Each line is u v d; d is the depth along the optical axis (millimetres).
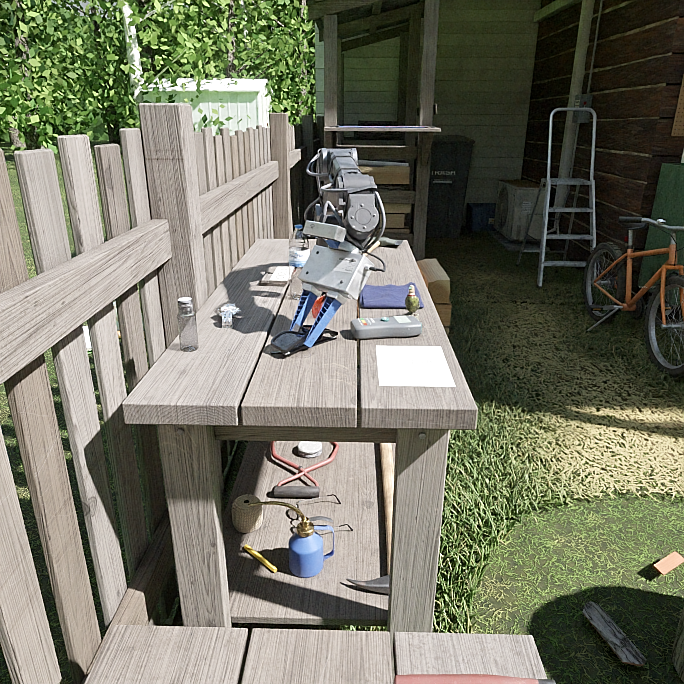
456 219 6128
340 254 1090
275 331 1177
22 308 699
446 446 954
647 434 2409
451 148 5832
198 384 941
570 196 5115
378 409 870
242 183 2052
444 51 6169
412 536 1024
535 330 3594
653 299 2995
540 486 1993
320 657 804
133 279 1050
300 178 4640
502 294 4195
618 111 4197
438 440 951
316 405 874
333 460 1697
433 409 868
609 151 4361
